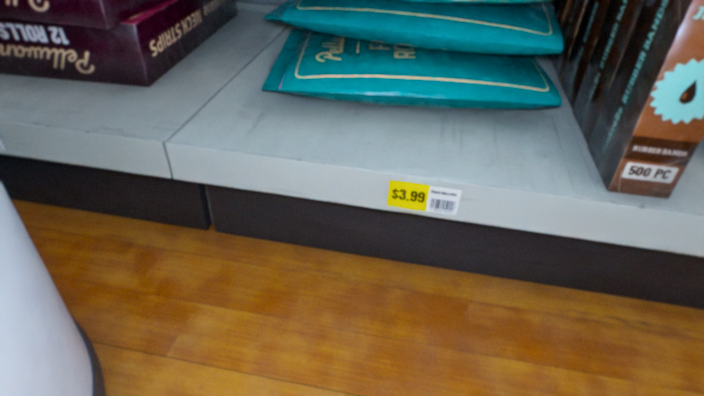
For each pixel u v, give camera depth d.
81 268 0.496
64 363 0.319
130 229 0.549
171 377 0.398
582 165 0.418
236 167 0.423
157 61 0.527
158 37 0.524
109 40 0.489
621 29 0.402
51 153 0.456
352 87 0.460
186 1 0.580
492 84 0.460
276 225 0.525
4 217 0.273
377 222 0.495
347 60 0.475
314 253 0.529
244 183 0.432
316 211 0.502
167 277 0.490
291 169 0.412
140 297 0.467
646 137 0.352
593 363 0.425
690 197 0.384
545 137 0.458
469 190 0.390
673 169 0.364
